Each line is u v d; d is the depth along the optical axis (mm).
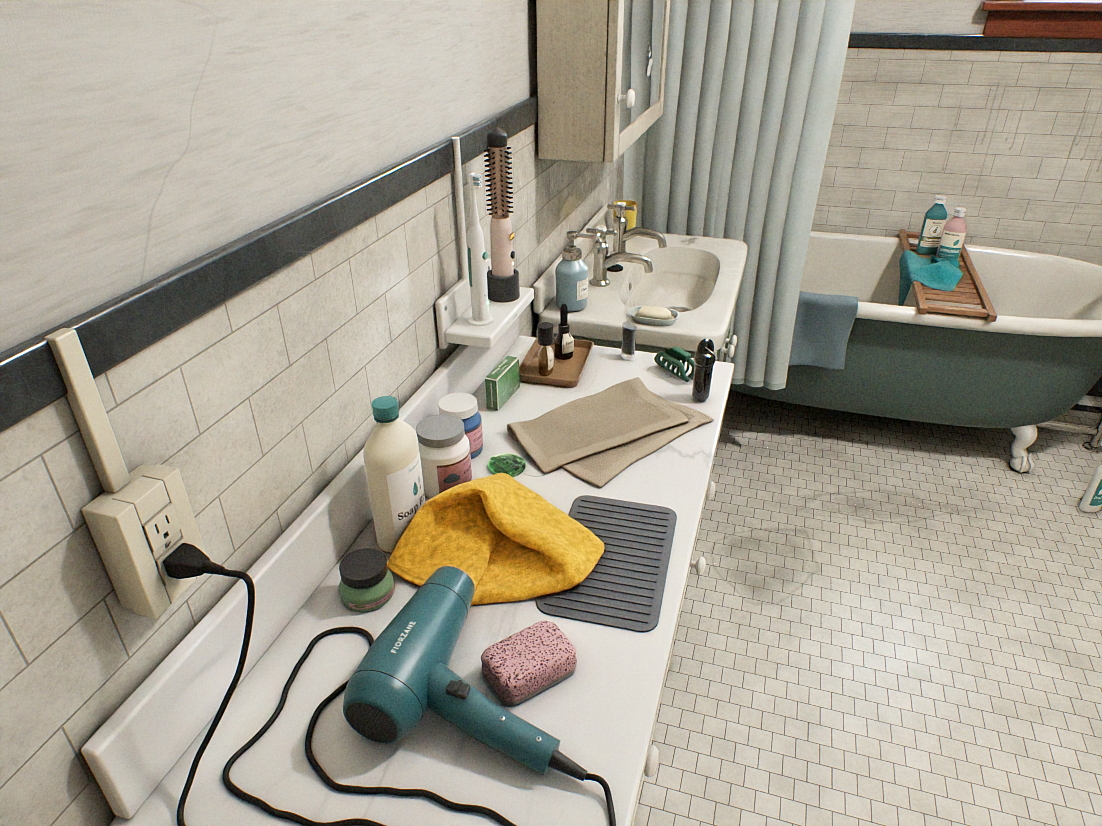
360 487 1013
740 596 2103
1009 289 2800
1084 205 2712
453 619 821
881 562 2215
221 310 741
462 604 846
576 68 1451
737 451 2717
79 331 584
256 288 786
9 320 545
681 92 2121
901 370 2464
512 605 920
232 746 758
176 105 661
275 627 870
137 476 653
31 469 570
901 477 2573
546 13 1418
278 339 835
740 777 1640
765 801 1593
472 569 943
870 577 2162
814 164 2105
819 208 2992
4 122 520
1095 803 1582
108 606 661
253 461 825
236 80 726
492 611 911
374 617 905
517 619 900
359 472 1004
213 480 767
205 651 757
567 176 1812
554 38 1436
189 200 692
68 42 556
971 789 1611
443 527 993
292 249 823
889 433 2809
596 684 819
